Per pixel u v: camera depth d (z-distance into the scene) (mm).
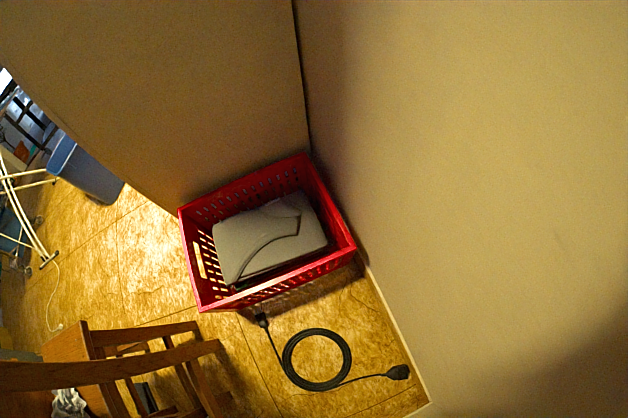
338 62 258
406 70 156
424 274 290
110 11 124
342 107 322
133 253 748
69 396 147
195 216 610
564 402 54
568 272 74
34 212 967
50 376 88
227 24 248
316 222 612
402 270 368
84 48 141
